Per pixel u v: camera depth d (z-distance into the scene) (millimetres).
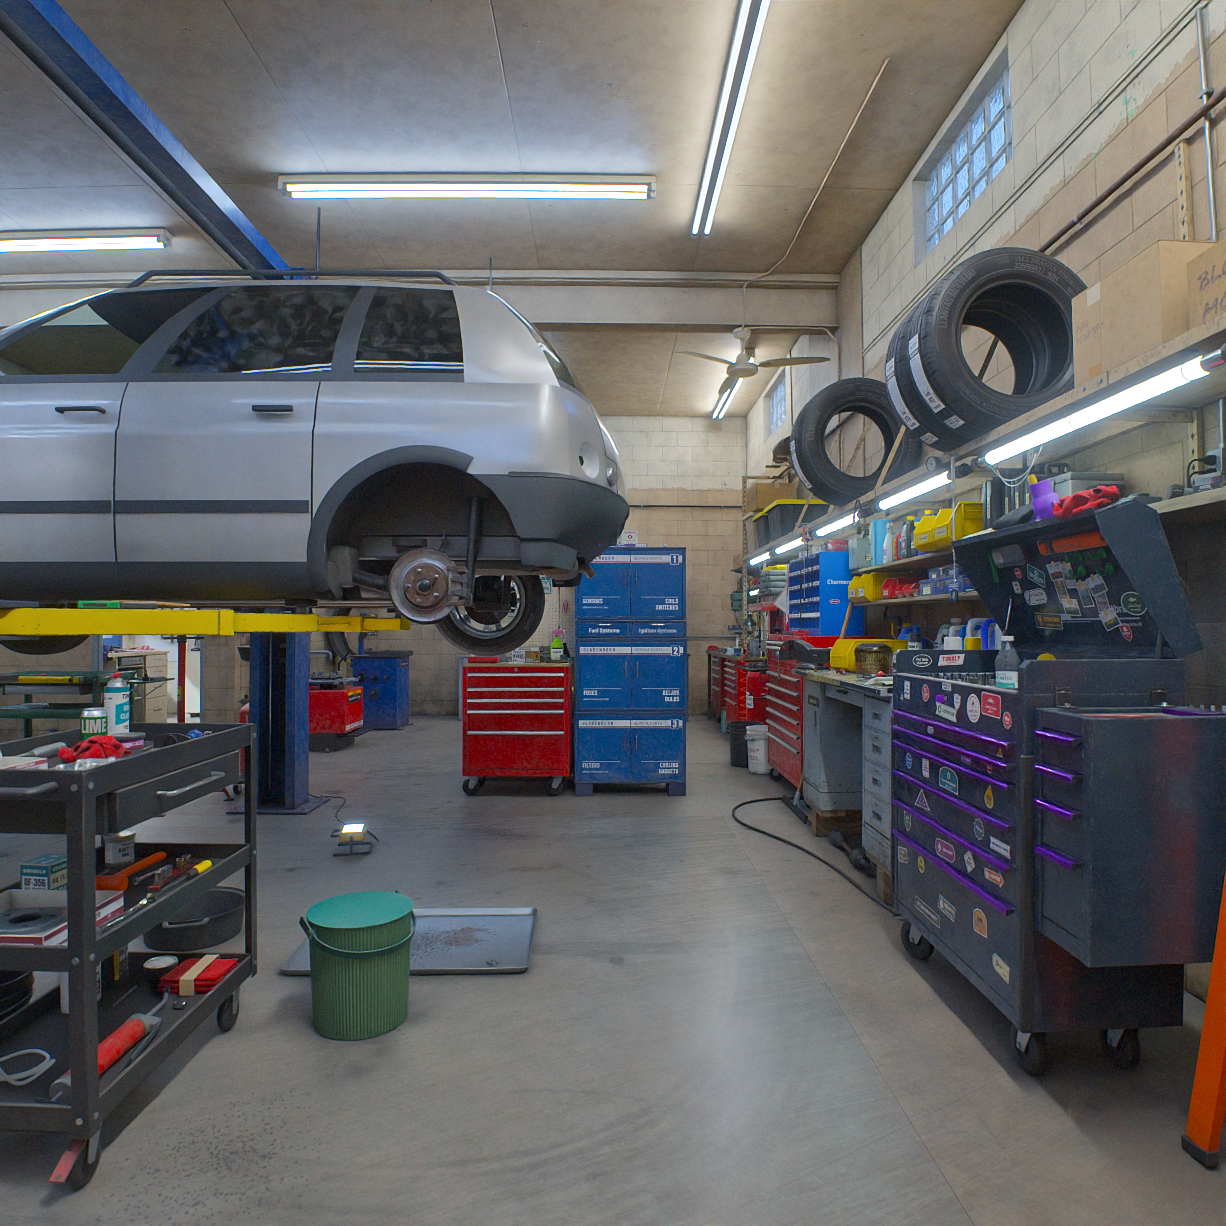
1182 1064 2040
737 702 7864
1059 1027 1927
